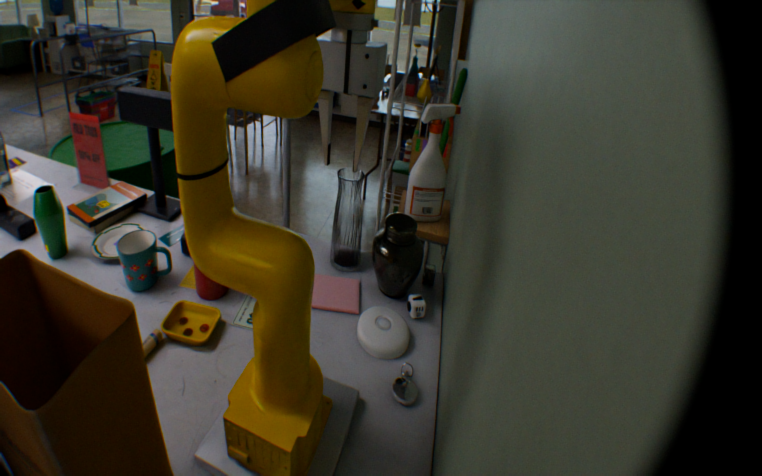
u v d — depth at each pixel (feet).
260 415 1.548
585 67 0.606
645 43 0.404
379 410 1.953
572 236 0.574
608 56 0.514
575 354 0.489
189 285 2.663
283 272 1.353
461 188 2.651
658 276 0.327
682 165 0.310
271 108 1.162
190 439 1.729
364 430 1.852
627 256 0.396
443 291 2.852
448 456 1.354
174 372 2.044
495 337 0.985
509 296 0.913
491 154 1.536
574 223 0.574
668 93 0.346
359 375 2.137
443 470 1.399
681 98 0.320
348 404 1.905
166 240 3.101
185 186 1.365
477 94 2.454
